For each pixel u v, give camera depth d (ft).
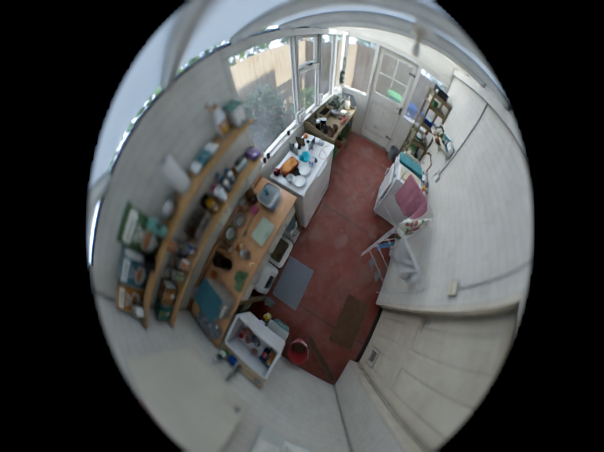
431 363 1.641
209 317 2.551
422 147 5.752
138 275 1.080
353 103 7.669
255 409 1.764
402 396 1.730
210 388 1.106
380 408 1.763
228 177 2.956
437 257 2.956
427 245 3.724
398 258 3.723
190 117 1.578
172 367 0.781
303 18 1.600
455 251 2.210
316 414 2.452
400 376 2.347
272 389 2.838
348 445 1.226
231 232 4.105
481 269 1.129
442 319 2.102
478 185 1.563
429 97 3.861
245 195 4.146
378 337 4.785
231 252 3.913
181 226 2.398
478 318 0.914
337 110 6.072
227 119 2.181
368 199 7.765
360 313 5.806
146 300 1.196
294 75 3.588
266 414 1.779
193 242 2.542
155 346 0.978
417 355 2.290
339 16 1.311
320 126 5.818
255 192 4.587
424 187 4.522
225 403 1.045
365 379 3.453
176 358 1.002
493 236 0.914
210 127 2.156
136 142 0.648
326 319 5.799
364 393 2.707
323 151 5.293
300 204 5.236
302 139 5.050
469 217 1.877
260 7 0.569
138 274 1.080
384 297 5.364
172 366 0.796
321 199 7.767
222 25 0.573
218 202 3.022
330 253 6.800
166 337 1.495
